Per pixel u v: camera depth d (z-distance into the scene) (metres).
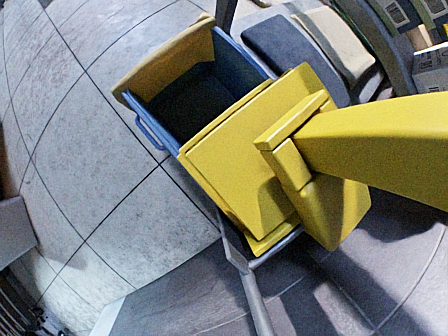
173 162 0.600
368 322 0.082
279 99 0.165
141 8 0.459
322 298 0.186
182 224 0.645
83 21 0.442
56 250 0.679
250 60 0.294
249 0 0.458
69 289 0.747
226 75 0.440
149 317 0.446
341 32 0.343
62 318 0.875
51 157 0.580
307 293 0.220
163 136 0.323
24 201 0.620
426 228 0.079
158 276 0.697
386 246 0.146
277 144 0.122
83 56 0.496
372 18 0.052
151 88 0.379
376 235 0.181
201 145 0.173
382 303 0.085
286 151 0.122
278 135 0.120
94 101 0.546
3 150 0.549
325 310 0.162
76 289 0.741
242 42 0.386
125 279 0.704
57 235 0.658
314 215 0.131
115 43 0.496
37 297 0.832
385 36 0.056
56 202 0.622
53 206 0.626
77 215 0.635
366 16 0.057
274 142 0.121
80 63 0.503
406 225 0.126
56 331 1.025
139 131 0.577
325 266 0.237
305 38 0.345
